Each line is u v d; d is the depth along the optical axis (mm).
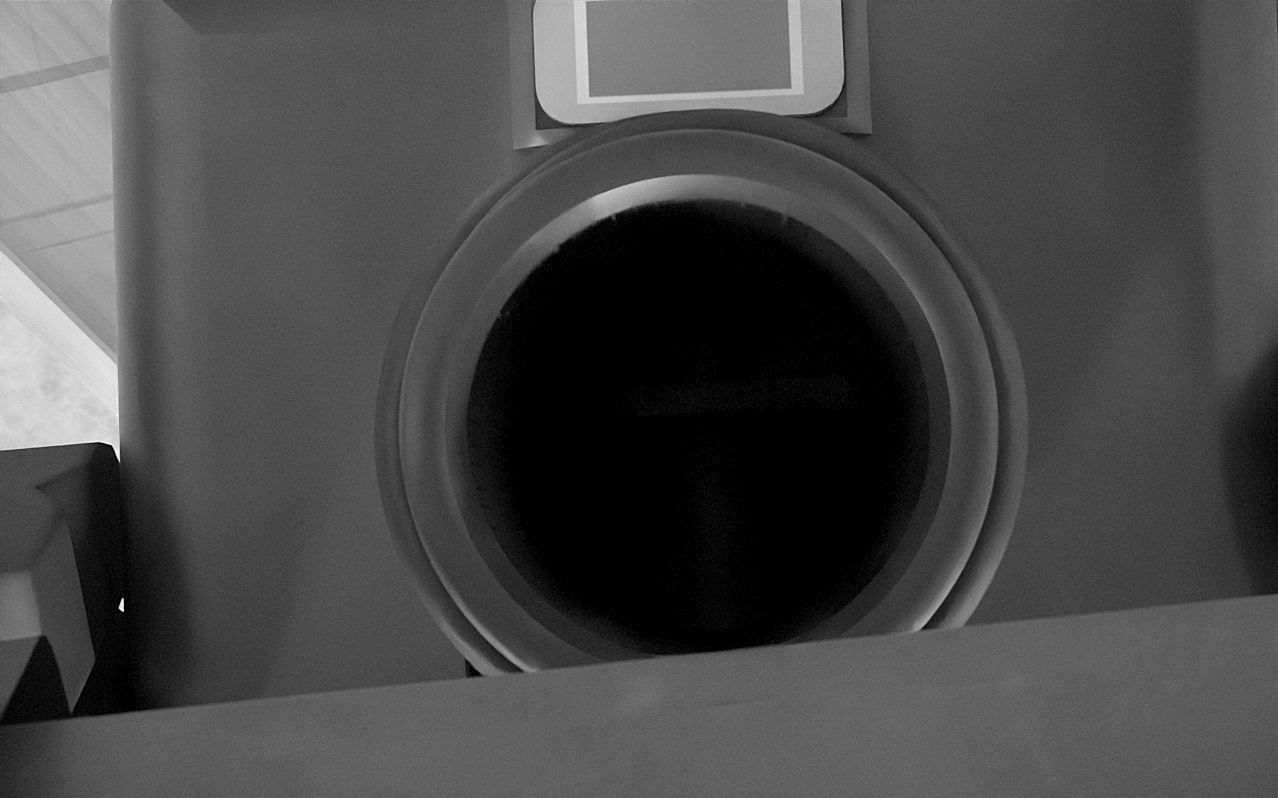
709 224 94
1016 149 106
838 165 86
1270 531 106
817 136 87
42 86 211
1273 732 56
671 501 133
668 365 134
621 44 105
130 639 108
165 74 108
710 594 132
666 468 133
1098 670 60
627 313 118
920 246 85
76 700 103
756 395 125
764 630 105
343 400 106
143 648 107
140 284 108
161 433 107
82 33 210
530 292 91
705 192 86
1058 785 55
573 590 104
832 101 105
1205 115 106
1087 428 105
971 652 62
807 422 138
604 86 105
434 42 107
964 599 86
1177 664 59
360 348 106
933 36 106
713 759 58
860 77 106
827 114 106
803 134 87
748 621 132
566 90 105
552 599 89
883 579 85
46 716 73
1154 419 105
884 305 89
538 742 59
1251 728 56
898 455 102
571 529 148
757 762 57
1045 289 106
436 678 105
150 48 108
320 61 107
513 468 104
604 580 149
